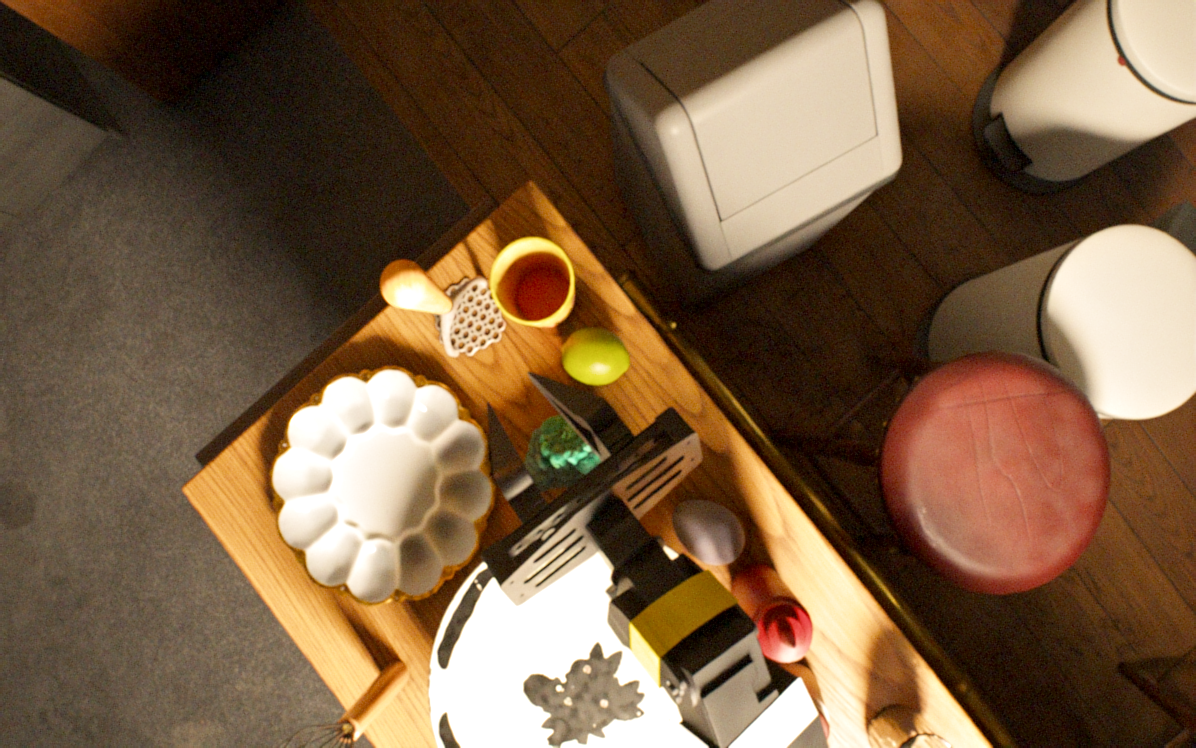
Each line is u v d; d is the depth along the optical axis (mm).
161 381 2074
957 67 1962
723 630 465
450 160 2042
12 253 2118
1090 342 1337
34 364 2102
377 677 877
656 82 1224
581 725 799
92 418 2084
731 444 912
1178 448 1891
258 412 986
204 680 2039
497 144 2035
